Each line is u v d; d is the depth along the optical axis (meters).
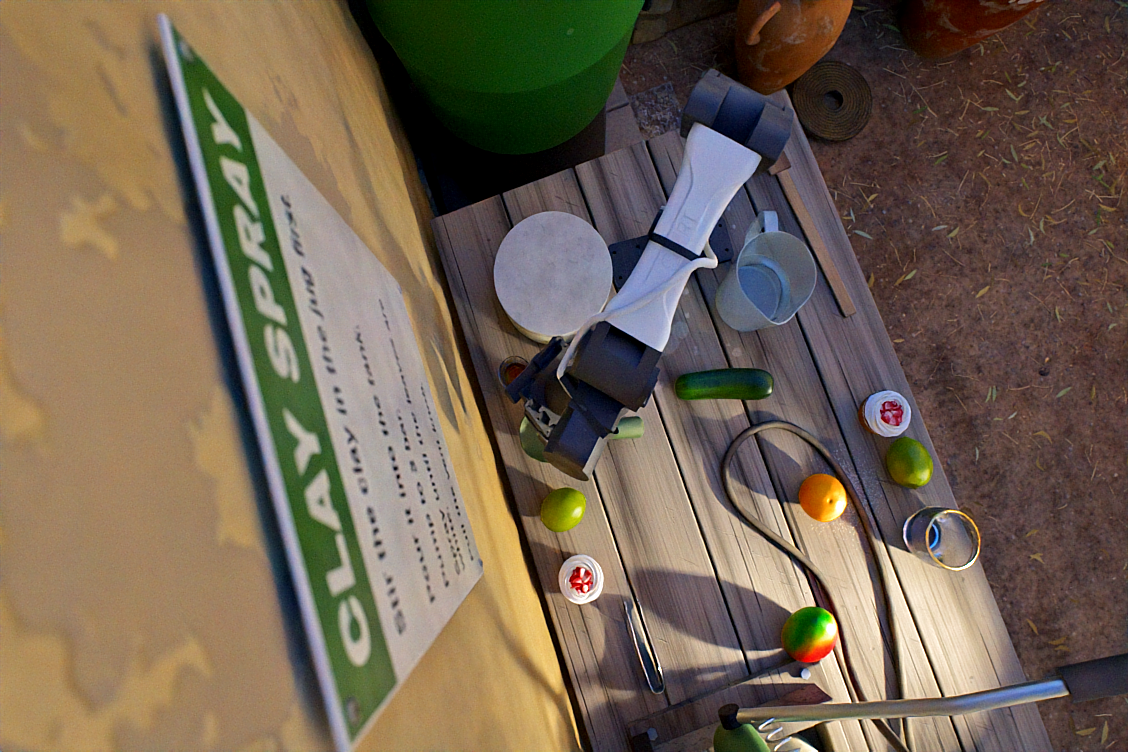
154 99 0.195
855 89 1.725
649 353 0.531
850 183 1.715
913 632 0.846
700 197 0.498
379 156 0.713
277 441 0.183
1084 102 1.727
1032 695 0.538
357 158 0.553
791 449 0.888
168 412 0.151
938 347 1.640
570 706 0.842
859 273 0.922
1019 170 1.704
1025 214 1.685
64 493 0.111
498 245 0.947
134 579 0.122
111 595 0.115
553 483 0.893
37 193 0.129
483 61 0.834
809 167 0.948
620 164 0.959
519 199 0.957
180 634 0.130
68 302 0.128
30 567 0.100
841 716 0.627
